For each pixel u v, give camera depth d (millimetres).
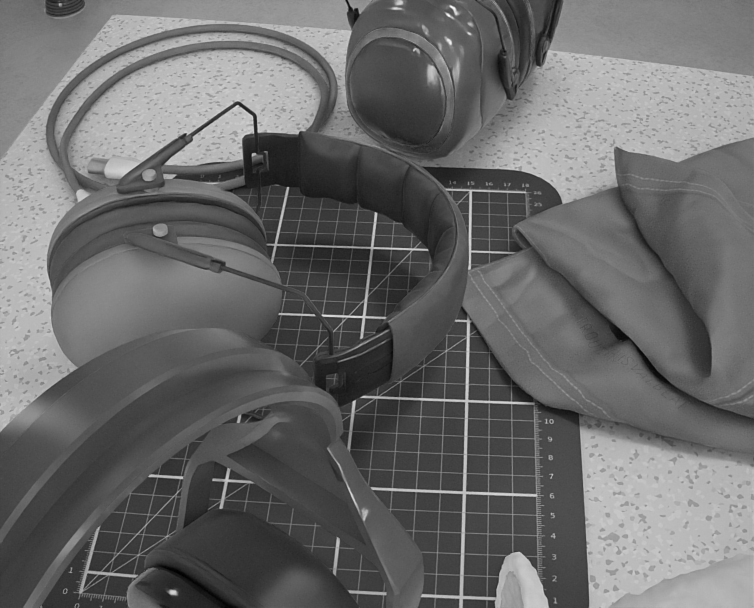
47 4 2207
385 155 507
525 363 482
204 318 437
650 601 204
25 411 226
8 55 2116
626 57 2045
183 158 610
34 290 534
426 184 493
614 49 2067
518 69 578
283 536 321
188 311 432
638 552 418
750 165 583
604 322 505
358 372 428
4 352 504
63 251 446
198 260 412
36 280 540
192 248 431
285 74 670
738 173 579
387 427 464
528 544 420
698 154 588
